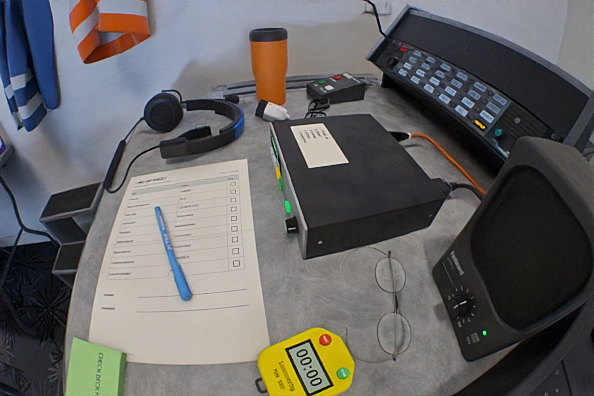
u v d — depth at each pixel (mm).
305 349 179
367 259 264
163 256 262
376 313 218
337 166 289
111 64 643
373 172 282
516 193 128
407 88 547
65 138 751
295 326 212
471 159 407
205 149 395
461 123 351
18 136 623
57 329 705
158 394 151
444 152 398
